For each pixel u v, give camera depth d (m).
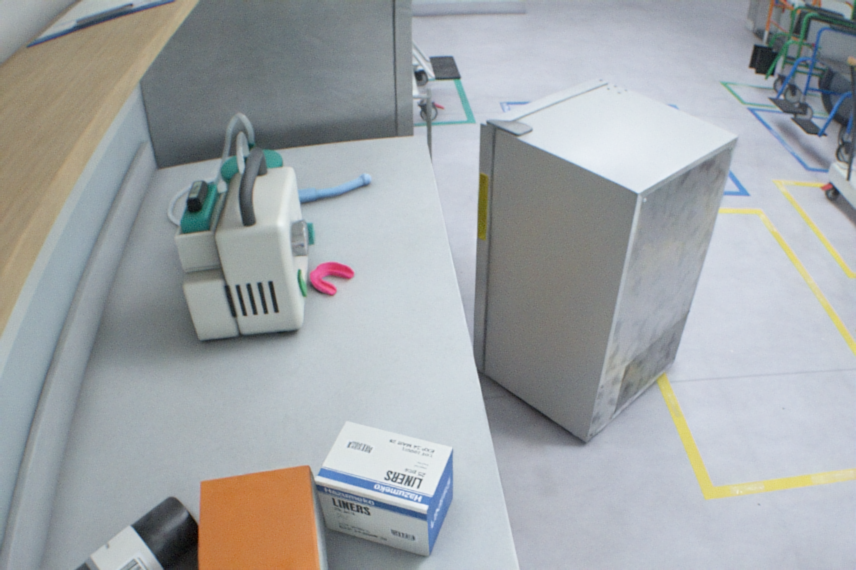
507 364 2.137
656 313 1.926
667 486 2.034
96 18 0.687
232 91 1.353
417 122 3.346
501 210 1.749
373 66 1.377
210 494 0.779
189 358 1.031
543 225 1.683
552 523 1.946
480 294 2.021
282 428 0.953
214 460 0.917
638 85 3.793
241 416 0.964
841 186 2.964
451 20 4.452
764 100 3.852
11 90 0.560
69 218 0.975
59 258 0.945
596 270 1.656
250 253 0.930
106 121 0.495
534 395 2.136
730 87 3.925
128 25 0.655
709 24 4.852
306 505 0.775
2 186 0.411
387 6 1.264
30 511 0.790
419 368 1.028
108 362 1.024
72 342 0.962
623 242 1.545
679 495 2.016
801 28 3.442
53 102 0.509
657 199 1.515
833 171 2.998
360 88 1.415
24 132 0.472
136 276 1.155
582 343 1.849
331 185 1.331
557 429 2.147
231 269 0.946
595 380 1.902
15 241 0.362
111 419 0.955
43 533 0.821
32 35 0.720
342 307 1.105
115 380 1.001
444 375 1.021
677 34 4.552
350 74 1.382
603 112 1.675
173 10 0.672
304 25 1.263
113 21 0.683
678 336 2.191
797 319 2.524
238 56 1.287
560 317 1.847
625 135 1.598
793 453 2.127
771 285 2.640
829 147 3.521
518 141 1.563
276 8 1.214
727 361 2.360
